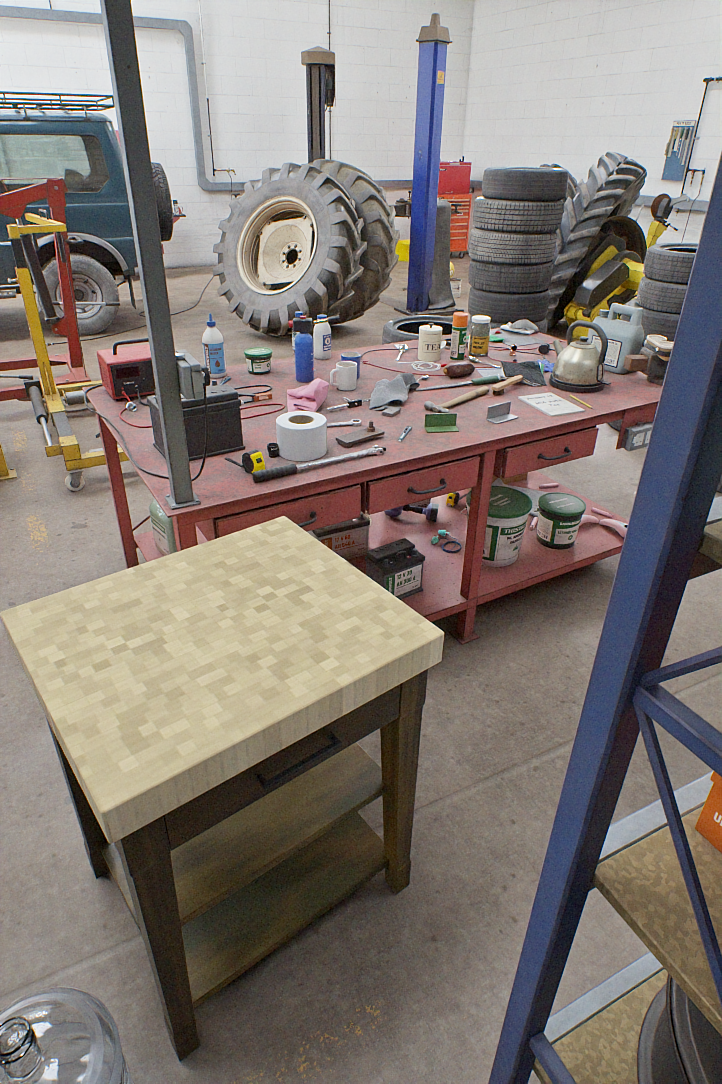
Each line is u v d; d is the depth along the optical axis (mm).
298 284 6167
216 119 9538
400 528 3055
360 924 1710
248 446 2136
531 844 1910
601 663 568
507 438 2283
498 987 1586
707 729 510
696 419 435
